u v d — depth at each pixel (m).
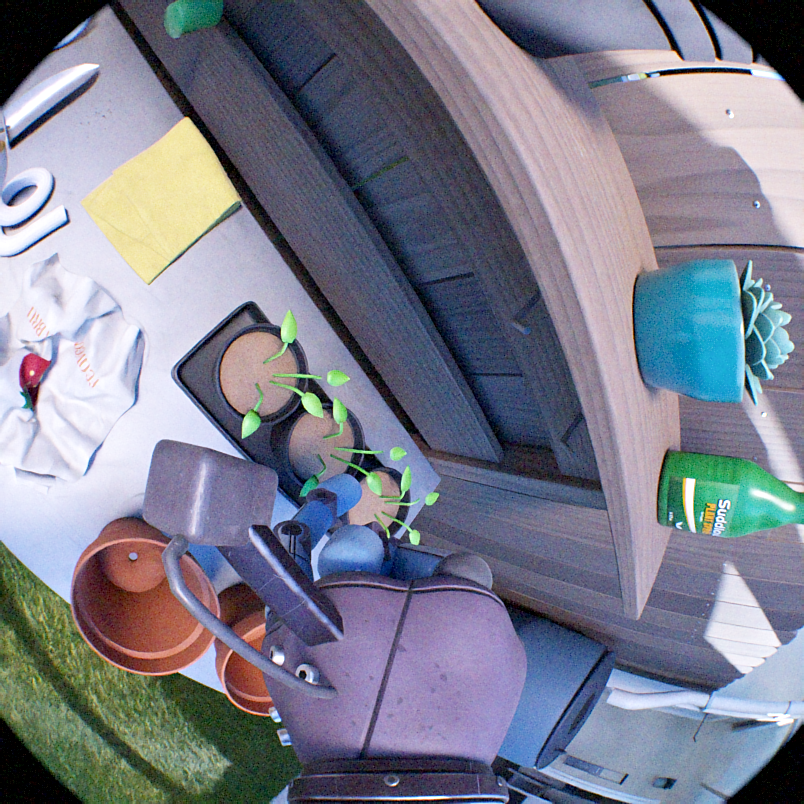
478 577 0.108
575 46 0.094
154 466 0.063
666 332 0.164
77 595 0.223
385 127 0.306
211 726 1.152
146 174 0.308
